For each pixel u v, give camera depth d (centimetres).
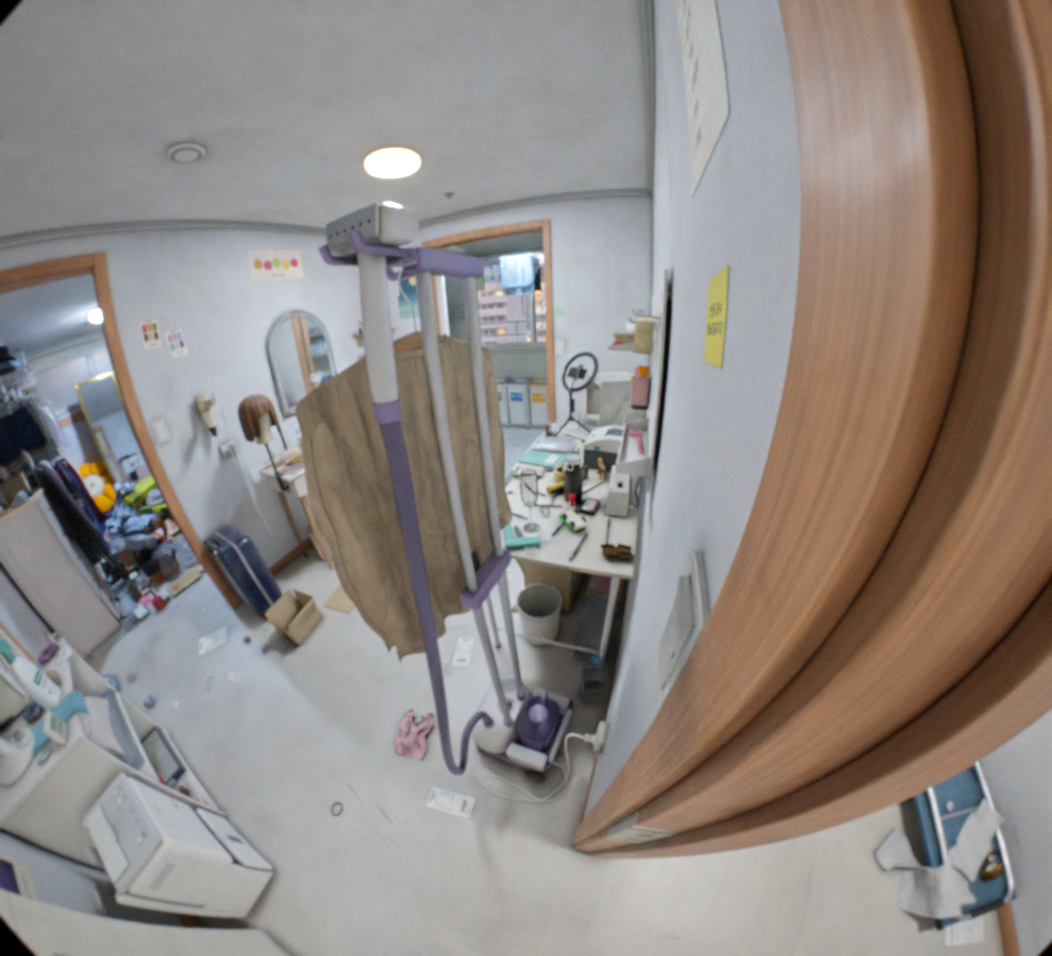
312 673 122.1
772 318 11.6
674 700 16.2
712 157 17.9
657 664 30.7
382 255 27.6
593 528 108.8
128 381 85.3
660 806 14.0
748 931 30.4
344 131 75.8
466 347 58.0
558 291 208.8
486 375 66.4
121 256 65.4
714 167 17.9
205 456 133.0
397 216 24.0
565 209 180.3
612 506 112.9
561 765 88.5
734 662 9.6
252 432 131.8
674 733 14.1
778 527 8.5
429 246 217.5
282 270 156.8
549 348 228.9
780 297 10.5
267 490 176.0
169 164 47.7
